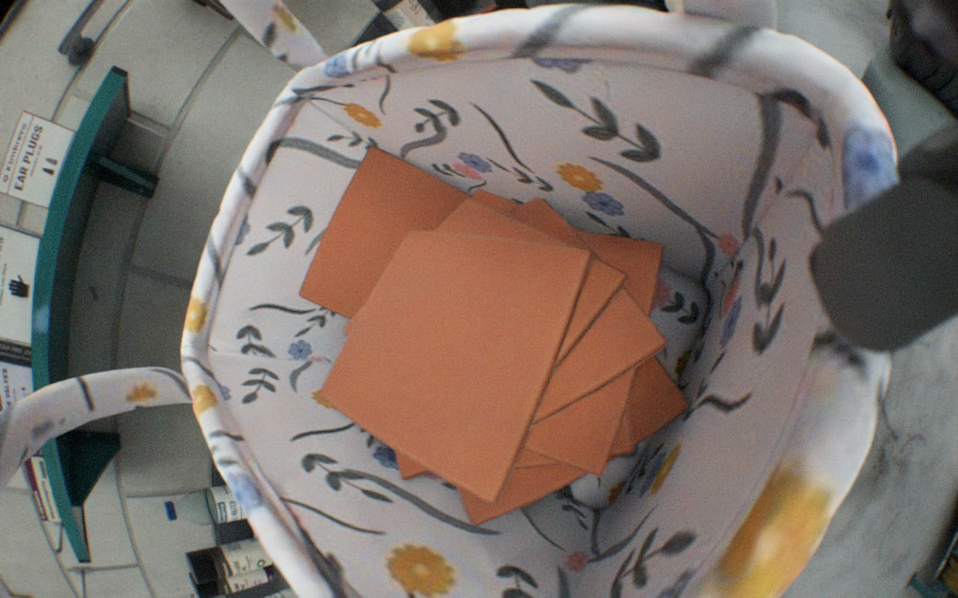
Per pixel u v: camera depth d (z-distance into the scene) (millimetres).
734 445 71
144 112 193
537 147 162
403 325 201
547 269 181
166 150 249
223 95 288
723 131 82
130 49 122
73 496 99
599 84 94
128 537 218
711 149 94
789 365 57
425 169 270
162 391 121
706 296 230
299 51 122
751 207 109
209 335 186
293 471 139
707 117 81
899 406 503
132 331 266
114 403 84
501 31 83
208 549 323
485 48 95
